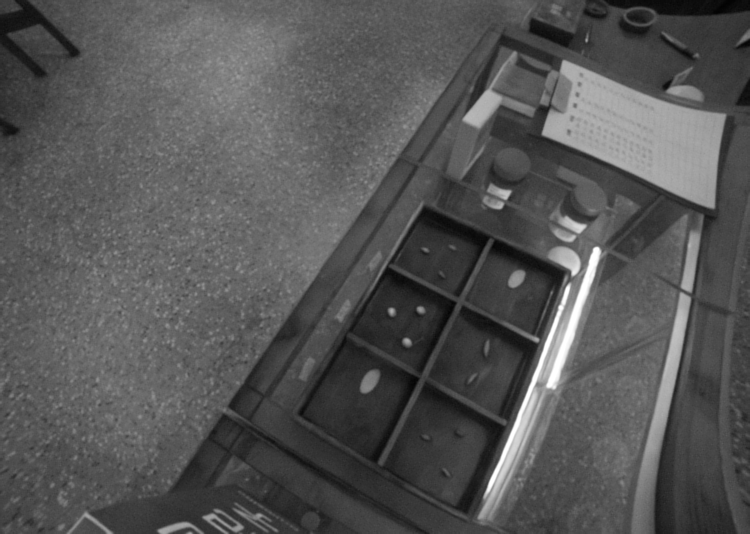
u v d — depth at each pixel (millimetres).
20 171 1785
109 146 1845
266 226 1648
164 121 1910
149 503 203
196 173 1766
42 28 2264
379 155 1820
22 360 1379
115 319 1462
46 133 1898
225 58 2119
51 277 1534
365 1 2371
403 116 1927
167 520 197
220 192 1721
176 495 243
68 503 1182
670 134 588
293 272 1556
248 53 2135
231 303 1497
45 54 2170
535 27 1032
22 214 1673
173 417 1314
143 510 191
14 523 1175
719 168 561
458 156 506
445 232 500
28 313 1462
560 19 1014
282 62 2097
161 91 2010
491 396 413
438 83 2033
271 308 1490
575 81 632
